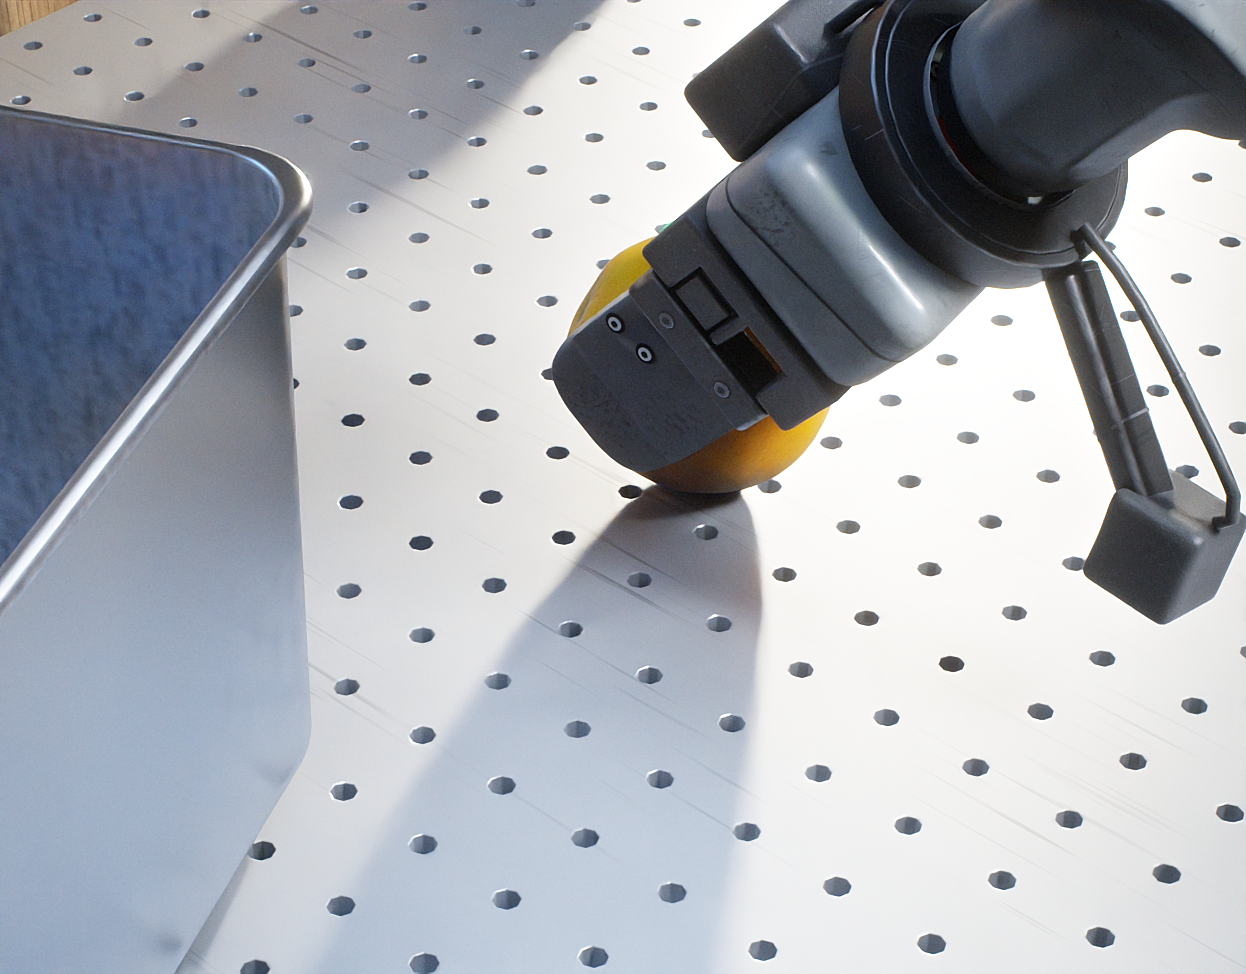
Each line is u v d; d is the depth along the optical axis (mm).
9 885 476
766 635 661
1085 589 672
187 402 504
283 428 554
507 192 819
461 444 723
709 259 595
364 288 781
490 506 702
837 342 585
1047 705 640
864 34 575
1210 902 590
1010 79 550
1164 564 590
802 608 668
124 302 578
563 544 697
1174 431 721
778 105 599
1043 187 568
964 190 569
